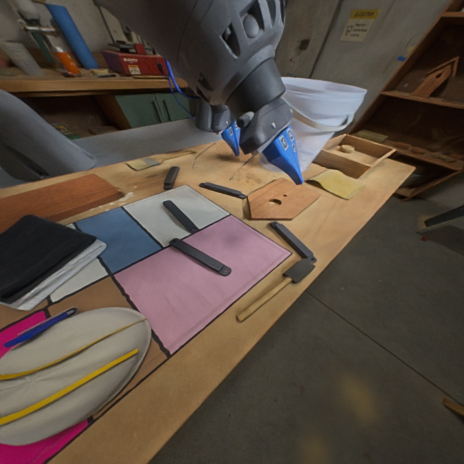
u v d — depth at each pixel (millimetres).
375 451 608
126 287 200
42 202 263
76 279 201
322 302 964
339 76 1588
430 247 1336
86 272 208
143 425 130
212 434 604
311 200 335
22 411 99
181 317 183
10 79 723
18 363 117
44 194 275
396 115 1519
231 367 158
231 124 363
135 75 1021
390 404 696
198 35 100
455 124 1337
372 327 894
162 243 247
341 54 1479
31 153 375
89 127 1358
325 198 363
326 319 903
